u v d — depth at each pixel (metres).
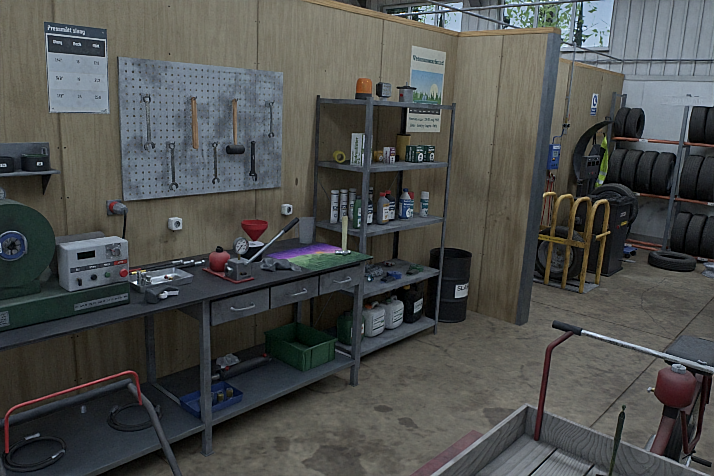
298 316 4.093
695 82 7.792
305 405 3.506
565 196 6.215
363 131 4.347
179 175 3.233
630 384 3.980
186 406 3.001
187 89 3.168
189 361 3.544
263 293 3.018
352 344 3.737
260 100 3.556
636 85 8.324
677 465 1.991
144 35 2.944
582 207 6.838
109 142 2.915
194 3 3.118
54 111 2.684
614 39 8.458
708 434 3.359
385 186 4.670
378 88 3.955
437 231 5.377
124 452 2.626
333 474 2.851
